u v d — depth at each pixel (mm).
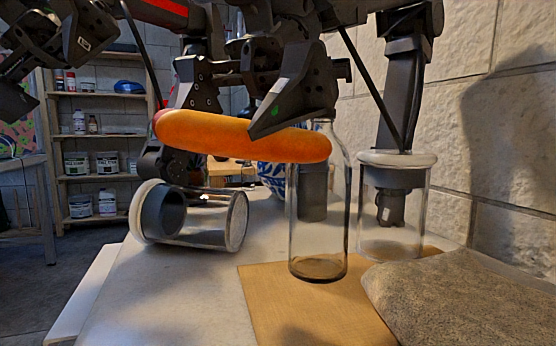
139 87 2775
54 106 2721
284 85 216
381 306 270
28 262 2227
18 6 319
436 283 282
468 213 580
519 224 492
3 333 1475
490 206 538
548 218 455
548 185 451
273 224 559
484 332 216
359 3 356
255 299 311
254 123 204
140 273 371
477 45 547
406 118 504
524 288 287
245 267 380
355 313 289
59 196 2900
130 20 377
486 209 545
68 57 272
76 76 2776
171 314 292
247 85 268
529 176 475
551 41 439
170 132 201
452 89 602
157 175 528
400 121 507
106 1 418
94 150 2924
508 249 511
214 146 213
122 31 2825
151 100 2769
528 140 474
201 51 595
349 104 971
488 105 533
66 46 277
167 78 3011
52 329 297
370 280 299
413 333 232
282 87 215
